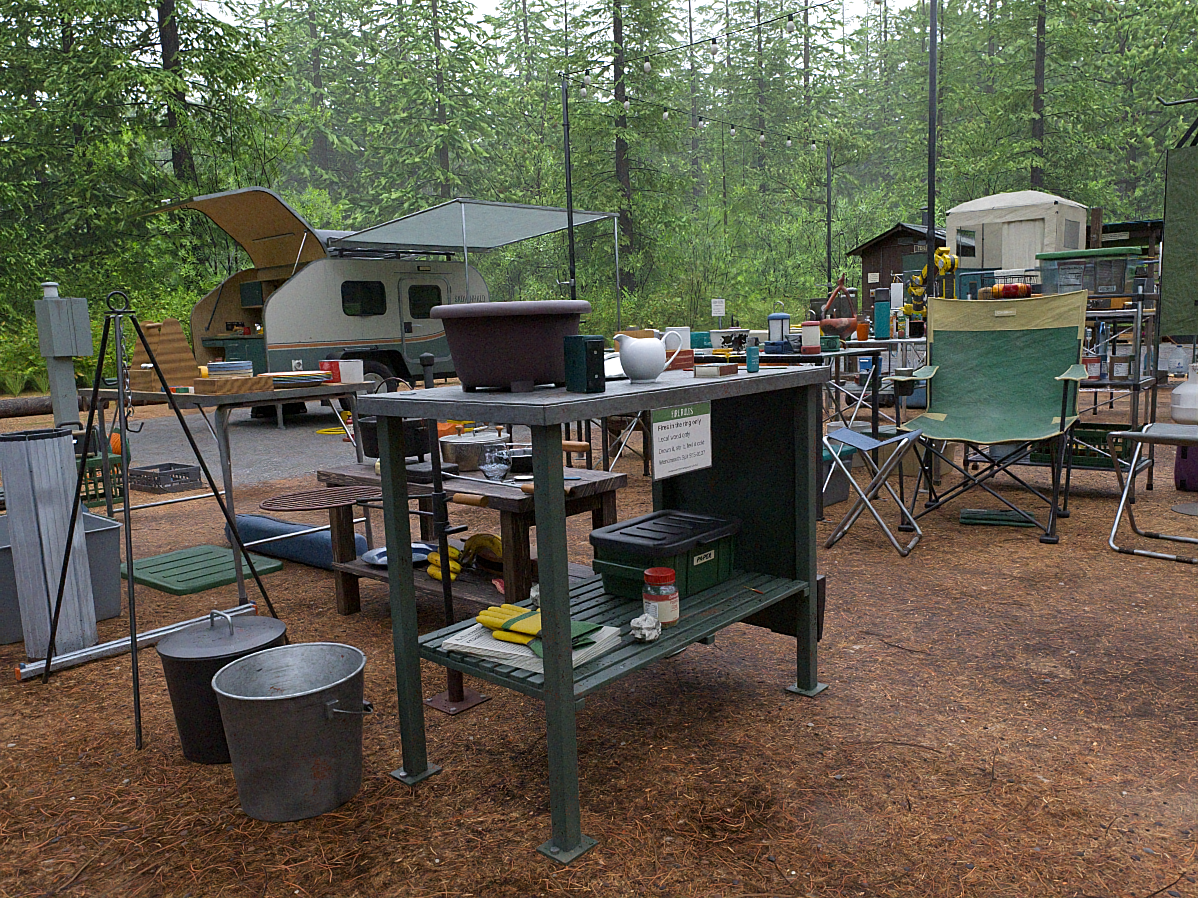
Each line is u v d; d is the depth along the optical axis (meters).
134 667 1.979
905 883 1.391
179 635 1.922
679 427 1.610
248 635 1.902
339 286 8.734
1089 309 6.183
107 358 12.812
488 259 30.134
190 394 2.939
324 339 8.651
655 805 1.642
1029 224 9.725
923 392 7.976
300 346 8.468
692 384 1.638
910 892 1.369
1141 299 3.802
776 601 1.962
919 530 3.506
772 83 35.710
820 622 2.143
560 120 23.781
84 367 13.308
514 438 7.130
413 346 9.428
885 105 37.744
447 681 2.128
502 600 2.351
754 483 2.173
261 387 2.914
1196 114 27.046
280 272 9.303
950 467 4.876
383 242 8.952
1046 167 23.532
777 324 4.018
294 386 3.064
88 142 17.190
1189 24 25.799
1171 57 25.361
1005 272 7.374
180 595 3.123
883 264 19.563
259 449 7.092
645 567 1.916
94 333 13.477
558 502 1.427
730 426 2.196
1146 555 3.111
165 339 3.166
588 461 4.777
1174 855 1.434
